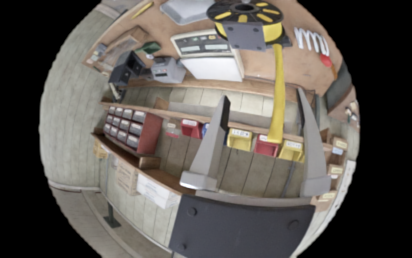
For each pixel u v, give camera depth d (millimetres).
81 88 958
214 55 516
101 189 1312
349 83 150
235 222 54
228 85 790
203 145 109
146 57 741
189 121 650
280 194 587
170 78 743
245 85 746
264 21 166
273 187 618
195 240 58
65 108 794
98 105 1254
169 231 811
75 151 993
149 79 984
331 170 393
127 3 734
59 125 732
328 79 337
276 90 310
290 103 659
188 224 66
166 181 687
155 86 1065
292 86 603
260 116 544
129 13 311
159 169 880
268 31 189
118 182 812
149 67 893
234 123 546
